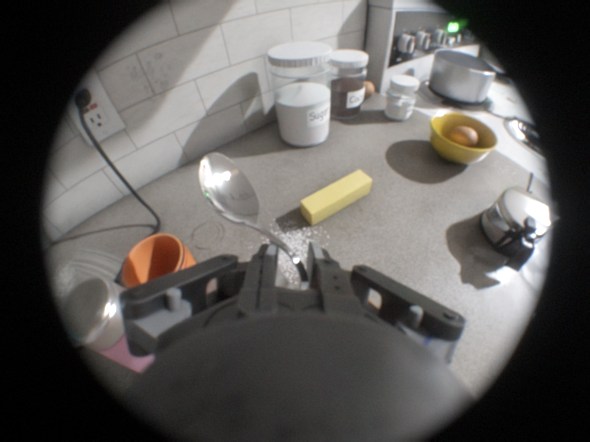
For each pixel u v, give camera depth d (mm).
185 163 470
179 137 428
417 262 298
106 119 321
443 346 72
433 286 276
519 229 254
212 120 448
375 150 447
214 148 492
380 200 368
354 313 65
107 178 383
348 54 447
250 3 344
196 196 407
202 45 348
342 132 493
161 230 366
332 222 349
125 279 221
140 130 373
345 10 455
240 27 364
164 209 394
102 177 376
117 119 334
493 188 365
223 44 367
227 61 391
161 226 371
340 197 336
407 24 487
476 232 316
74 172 336
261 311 62
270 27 394
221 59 383
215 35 349
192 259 257
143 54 302
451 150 366
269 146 482
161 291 79
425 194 368
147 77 328
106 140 345
